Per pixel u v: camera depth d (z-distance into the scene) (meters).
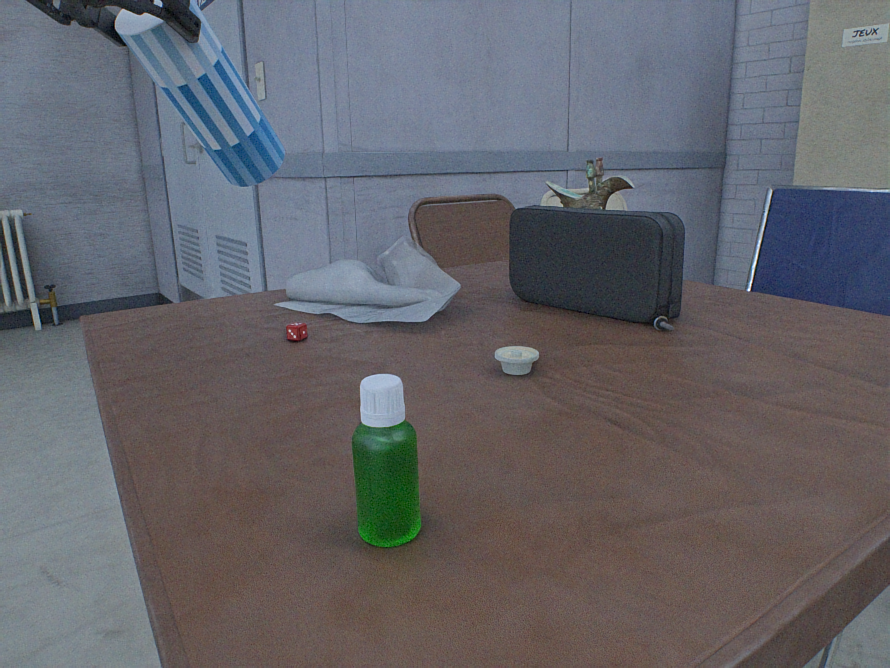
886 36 1.980
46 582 1.349
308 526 0.326
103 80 3.681
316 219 1.846
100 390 0.536
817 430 0.427
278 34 1.846
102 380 0.562
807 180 2.286
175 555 0.301
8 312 3.633
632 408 0.475
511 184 2.193
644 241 0.691
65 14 0.509
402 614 0.260
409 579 0.283
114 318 0.798
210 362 0.607
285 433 0.442
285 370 0.579
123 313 0.826
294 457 0.405
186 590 0.276
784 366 0.562
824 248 1.218
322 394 0.517
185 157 2.813
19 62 3.400
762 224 1.320
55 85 3.534
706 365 0.570
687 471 0.376
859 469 0.370
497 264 1.162
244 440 0.431
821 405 0.470
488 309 0.806
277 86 1.917
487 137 2.085
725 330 0.686
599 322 0.731
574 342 0.652
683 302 0.826
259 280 2.373
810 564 0.283
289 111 1.873
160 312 0.827
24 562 1.420
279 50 1.859
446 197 1.776
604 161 2.455
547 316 0.764
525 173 2.223
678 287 0.725
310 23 1.662
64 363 2.950
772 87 2.743
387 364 0.592
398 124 1.870
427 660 0.235
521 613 0.259
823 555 0.290
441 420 0.460
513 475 0.377
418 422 0.457
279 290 0.958
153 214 3.873
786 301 0.822
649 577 0.280
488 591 0.273
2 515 1.620
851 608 0.294
